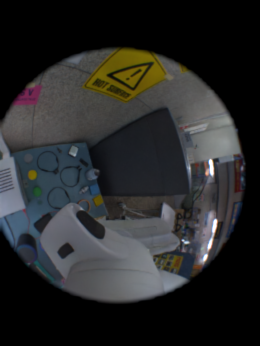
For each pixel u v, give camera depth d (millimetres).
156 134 463
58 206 446
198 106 383
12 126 180
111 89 231
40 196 386
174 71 155
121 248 64
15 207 205
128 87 235
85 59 103
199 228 5836
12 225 246
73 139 551
